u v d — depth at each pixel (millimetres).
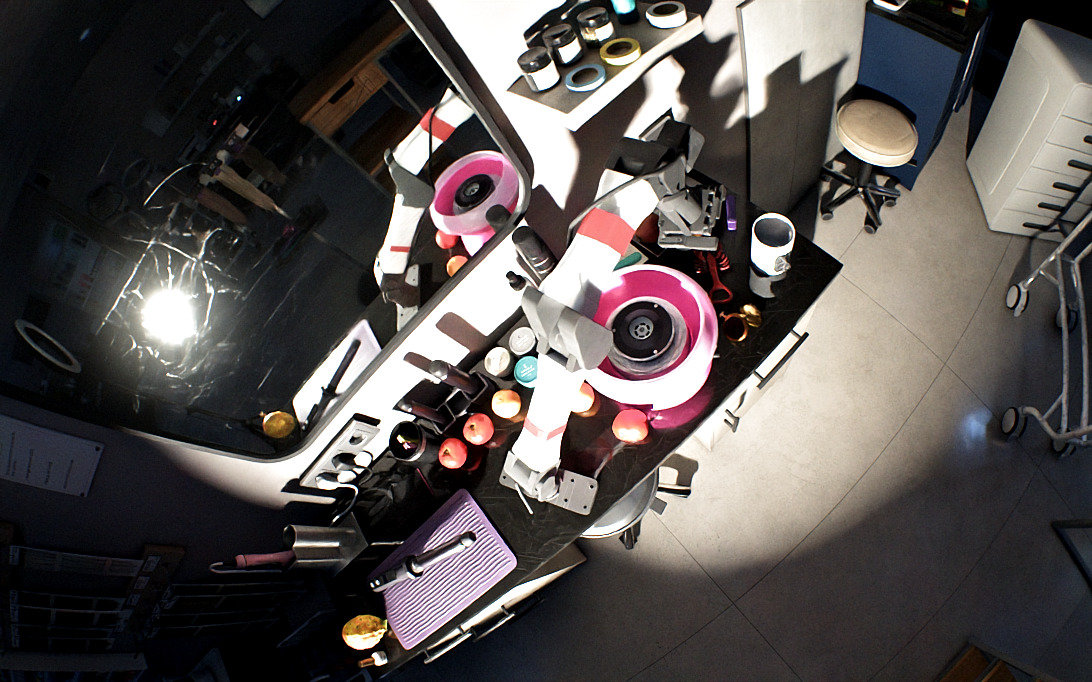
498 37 488
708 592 1258
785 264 672
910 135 955
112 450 508
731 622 1187
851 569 1069
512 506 823
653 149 457
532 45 524
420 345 844
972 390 1020
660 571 1353
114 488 547
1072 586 562
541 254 736
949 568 891
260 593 978
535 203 763
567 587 1467
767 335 717
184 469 645
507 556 790
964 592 830
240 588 946
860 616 996
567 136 689
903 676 833
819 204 1490
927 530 978
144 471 580
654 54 478
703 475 1402
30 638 440
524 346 894
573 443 814
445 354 910
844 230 1413
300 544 804
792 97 973
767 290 740
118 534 605
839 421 1244
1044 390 847
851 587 1047
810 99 1037
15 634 425
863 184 1289
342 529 931
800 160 1283
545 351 583
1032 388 881
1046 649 539
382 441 984
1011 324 978
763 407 1382
